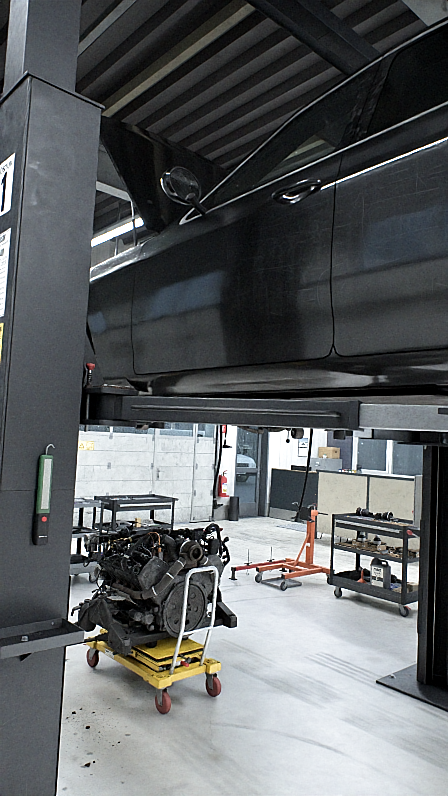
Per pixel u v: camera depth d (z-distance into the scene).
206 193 2.528
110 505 6.657
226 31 4.895
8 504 1.889
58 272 2.019
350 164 1.846
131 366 2.725
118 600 3.956
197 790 2.721
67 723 3.281
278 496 12.448
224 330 2.223
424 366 1.634
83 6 4.567
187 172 2.357
